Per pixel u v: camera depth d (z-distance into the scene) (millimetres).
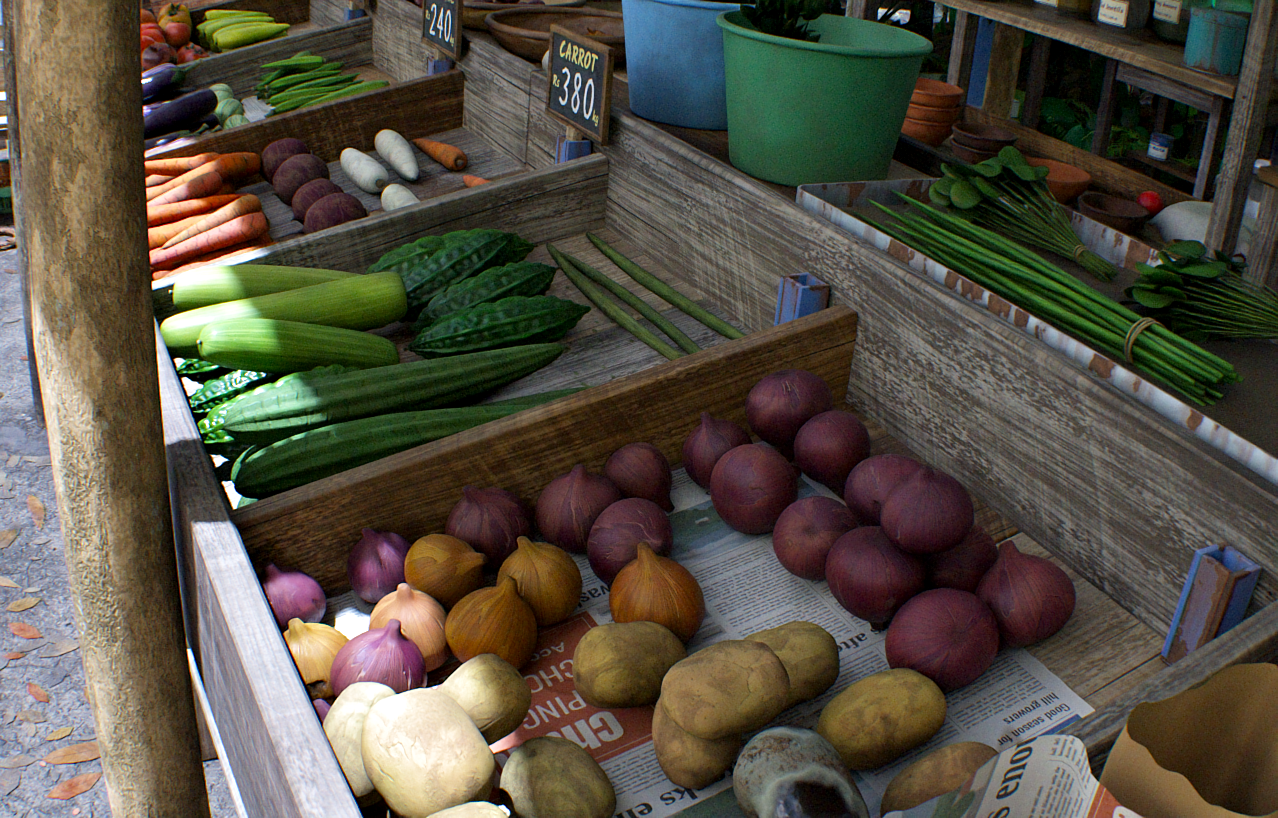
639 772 738
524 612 803
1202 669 646
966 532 764
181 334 1092
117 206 740
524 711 708
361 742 652
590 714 784
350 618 885
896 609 779
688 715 660
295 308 1121
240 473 931
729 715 661
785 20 1323
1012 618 752
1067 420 839
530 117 1570
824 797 600
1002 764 442
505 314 1160
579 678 747
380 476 896
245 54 2039
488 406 1021
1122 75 4423
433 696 658
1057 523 860
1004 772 446
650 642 761
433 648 806
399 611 808
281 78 1949
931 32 6809
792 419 955
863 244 1031
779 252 1125
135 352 788
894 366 1002
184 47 2200
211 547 791
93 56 693
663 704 675
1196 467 742
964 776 654
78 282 746
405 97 1729
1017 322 916
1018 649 790
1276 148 3936
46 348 768
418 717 642
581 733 770
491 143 1695
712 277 1234
